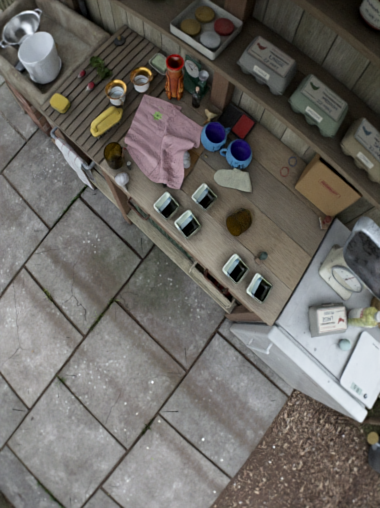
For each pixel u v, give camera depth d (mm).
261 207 1164
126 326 1900
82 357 1852
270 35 859
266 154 1220
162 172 1159
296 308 1095
